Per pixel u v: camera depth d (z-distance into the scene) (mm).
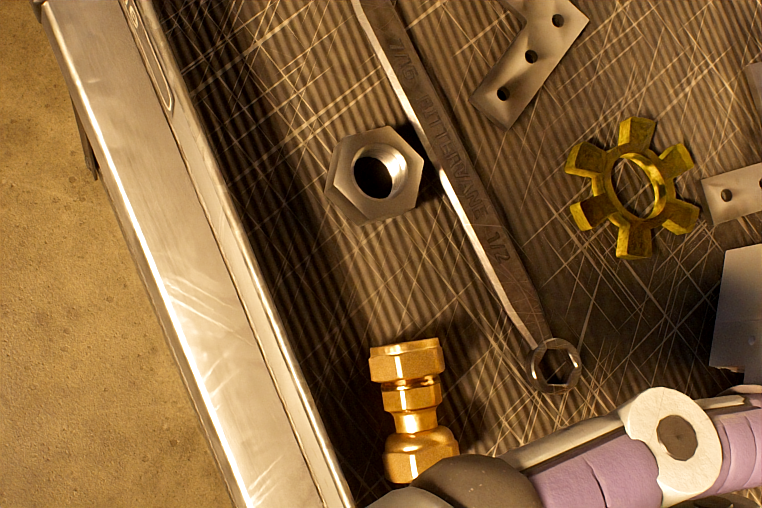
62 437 1071
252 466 301
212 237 306
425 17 327
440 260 317
